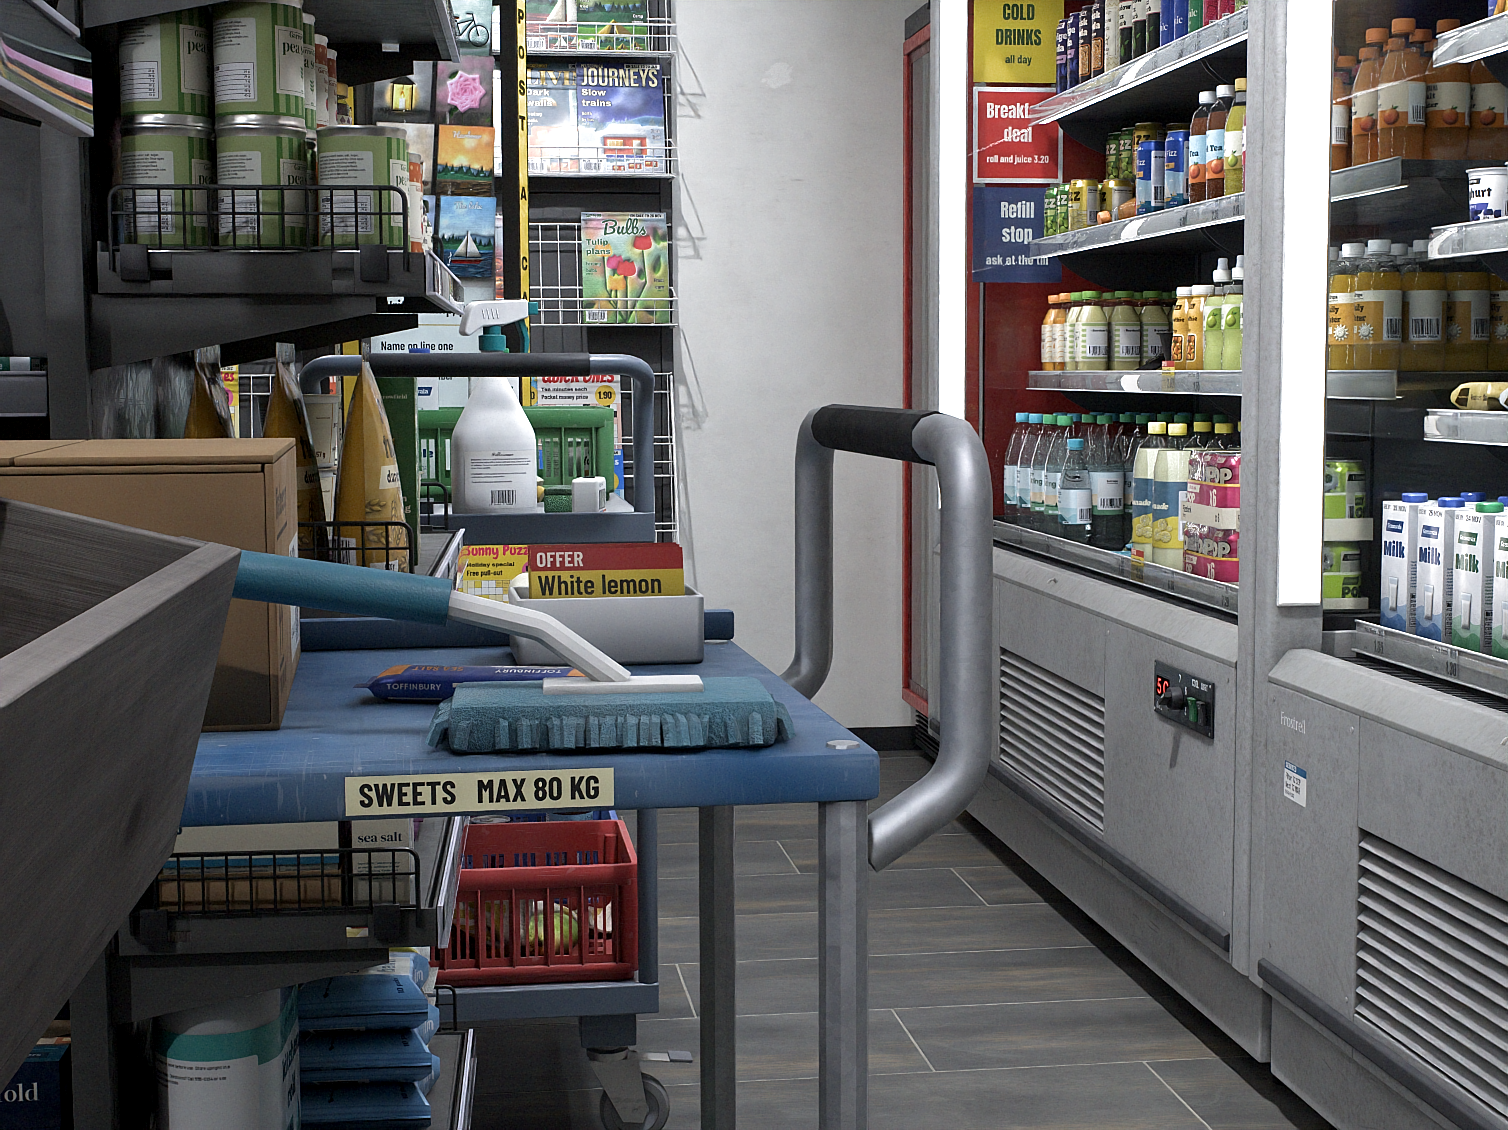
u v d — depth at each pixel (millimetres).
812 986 3452
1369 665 2699
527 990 2646
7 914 461
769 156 5418
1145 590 3621
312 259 1765
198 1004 1822
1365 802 2464
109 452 1002
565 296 5334
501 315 2613
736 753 914
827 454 1266
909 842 946
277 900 1826
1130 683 3324
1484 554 2485
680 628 1190
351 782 880
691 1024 3253
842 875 924
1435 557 2603
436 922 1832
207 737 959
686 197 5398
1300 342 2718
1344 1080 2606
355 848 1809
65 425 1750
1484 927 2191
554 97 5248
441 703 963
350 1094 2125
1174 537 3626
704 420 5455
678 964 3583
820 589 1276
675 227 5401
